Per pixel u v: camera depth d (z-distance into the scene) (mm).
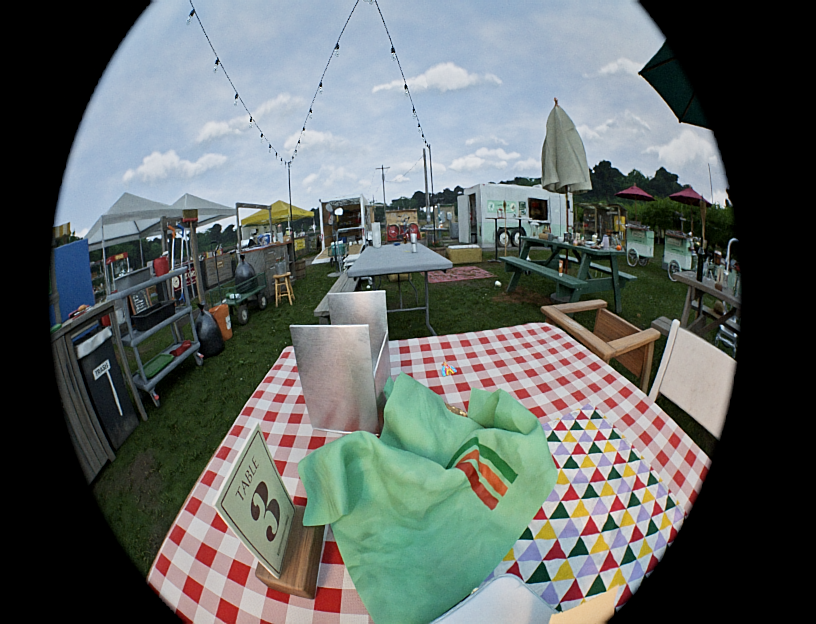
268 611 83
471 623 65
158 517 440
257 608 81
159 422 1061
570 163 2201
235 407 1435
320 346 291
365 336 281
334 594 117
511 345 515
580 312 2464
